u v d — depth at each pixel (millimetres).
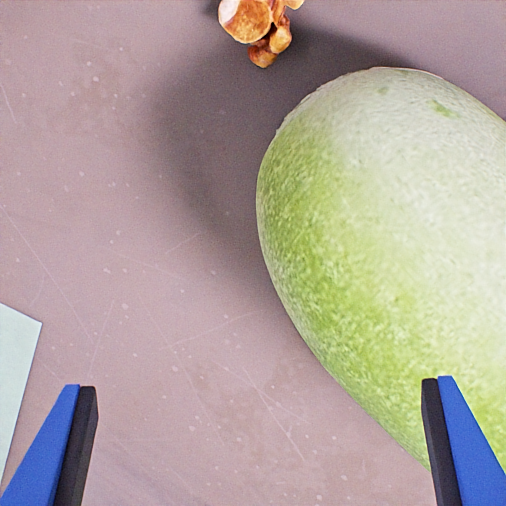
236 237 378
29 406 436
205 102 360
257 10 333
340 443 401
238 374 401
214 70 354
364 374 295
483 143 292
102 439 433
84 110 374
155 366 410
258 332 391
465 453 148
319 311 295
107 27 358
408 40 332
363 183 287
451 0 324
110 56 362
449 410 157
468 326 279
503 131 300
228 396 407
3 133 386
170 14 350
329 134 296
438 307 280
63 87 372
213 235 380
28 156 387
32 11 363
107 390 421
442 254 280
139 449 429
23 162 389
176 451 424
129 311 403
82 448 154
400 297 282
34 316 416
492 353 279
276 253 304
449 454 151
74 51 365
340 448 402
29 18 365
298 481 414
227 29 336
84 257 399
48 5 361
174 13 350
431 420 157
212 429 415
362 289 285
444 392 161
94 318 409
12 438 446
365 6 332
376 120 293
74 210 391
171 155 371
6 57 373
